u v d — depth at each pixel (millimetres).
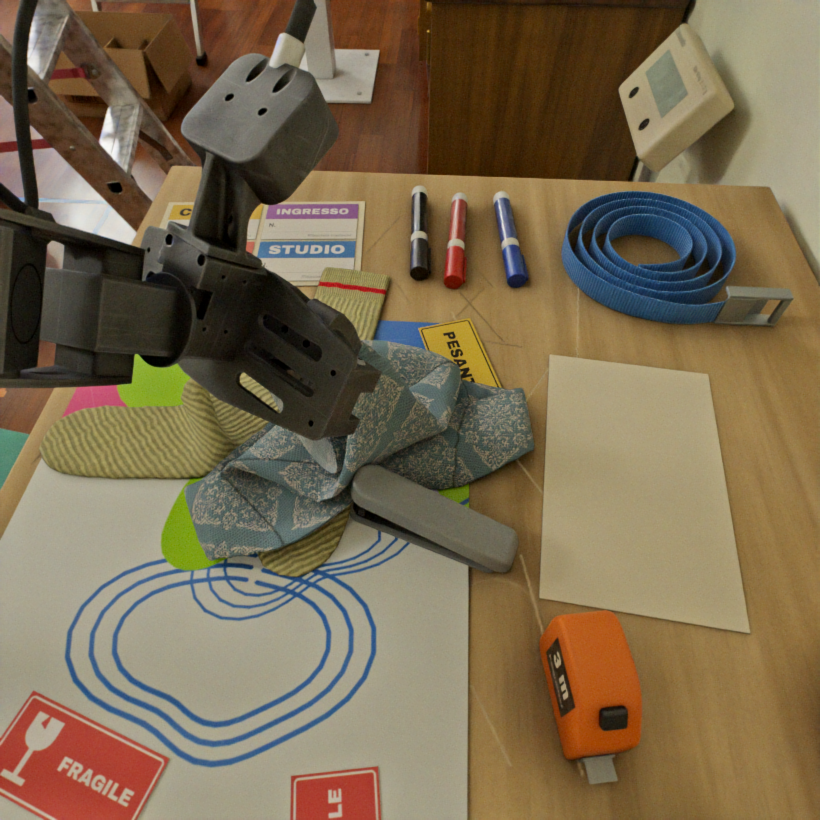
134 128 1636
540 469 456
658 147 790
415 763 340
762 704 359
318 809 327
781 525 428
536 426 480
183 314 240
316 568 408
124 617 389
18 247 181
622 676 307
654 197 626
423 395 459
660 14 977
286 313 257
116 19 2217
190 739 348
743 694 362
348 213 643
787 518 431
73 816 325
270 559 408
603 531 424
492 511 435
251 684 365
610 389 500
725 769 339
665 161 805
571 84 1076
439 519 391
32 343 201
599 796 332
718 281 542
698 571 407
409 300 566
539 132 1153
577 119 1128
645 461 459
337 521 424
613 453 463
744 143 777
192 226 235
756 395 497
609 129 1139
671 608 392
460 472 444
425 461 438
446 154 1203
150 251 302
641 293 542
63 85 2098
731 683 366
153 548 418
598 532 424
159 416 480
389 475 401
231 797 331
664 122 785
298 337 273
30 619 389
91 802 329
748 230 626
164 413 482
